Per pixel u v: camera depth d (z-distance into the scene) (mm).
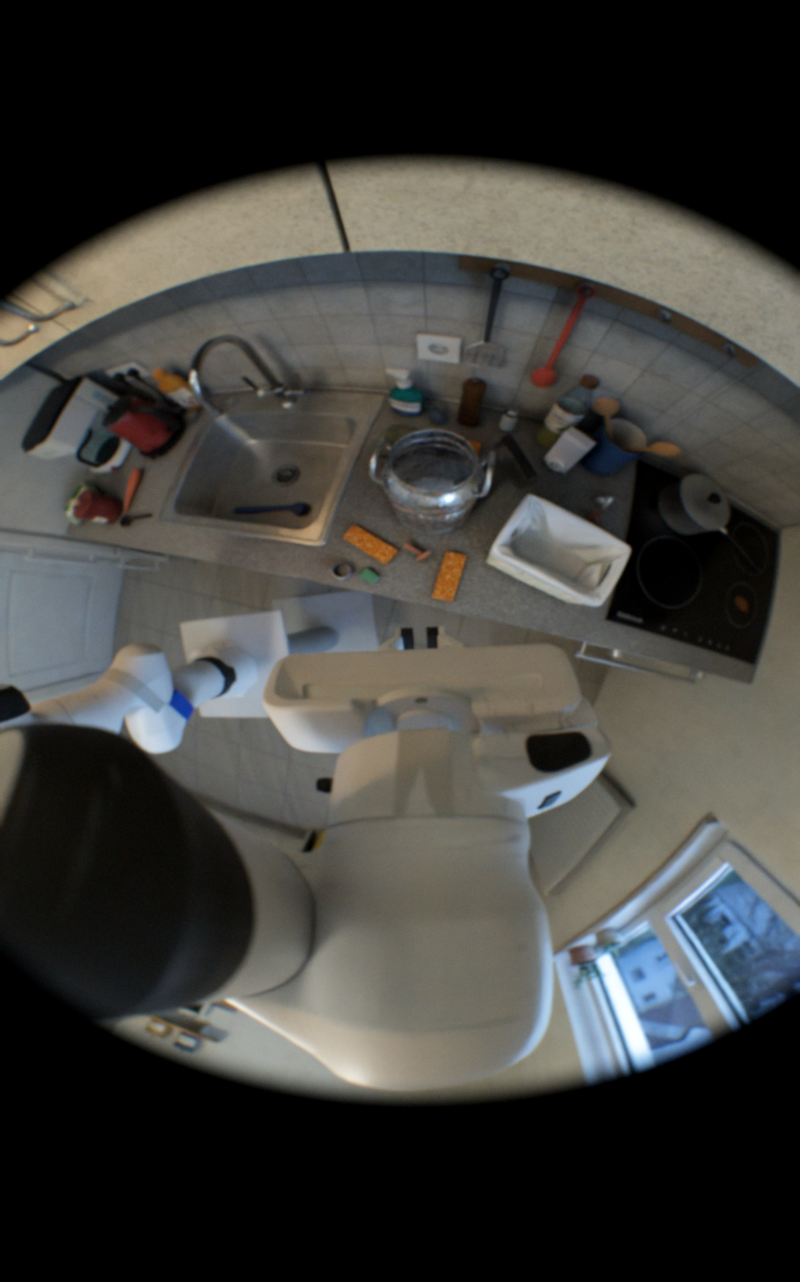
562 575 675
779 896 247
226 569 1630
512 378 503
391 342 438
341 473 678
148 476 692
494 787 111
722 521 546
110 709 369
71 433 437
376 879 80
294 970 51
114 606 1649
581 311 251
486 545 689
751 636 676
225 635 818
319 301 305
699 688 927
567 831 1176
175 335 345
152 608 1676
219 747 1763
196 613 1666
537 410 607
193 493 752
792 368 66
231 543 708
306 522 863
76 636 1373
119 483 696
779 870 290
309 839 1744
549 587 625
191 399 600
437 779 111
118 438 639
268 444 836
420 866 82
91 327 202
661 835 765
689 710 939
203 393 388
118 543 718
